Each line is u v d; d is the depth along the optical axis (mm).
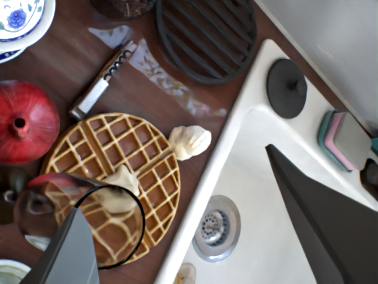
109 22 510
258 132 740
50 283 129
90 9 495
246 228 915
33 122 383
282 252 959
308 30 682
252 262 924
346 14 619
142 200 520
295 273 920
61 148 459
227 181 883
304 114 722
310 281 889
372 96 764
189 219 567
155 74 549
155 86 549
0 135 373
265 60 664
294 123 705
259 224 940
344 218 106
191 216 568
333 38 674
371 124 846
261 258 942
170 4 566
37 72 456
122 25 521
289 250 956
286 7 657
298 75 698
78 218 159
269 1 661
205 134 551
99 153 487
